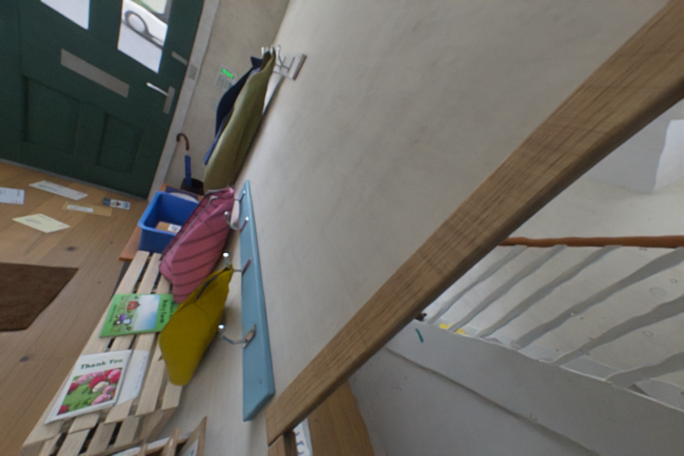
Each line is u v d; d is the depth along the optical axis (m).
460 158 0.249
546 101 0.204
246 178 1.126
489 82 0.251
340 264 0.355
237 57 1.777
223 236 0.952
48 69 1.543
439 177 0.262
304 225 0.490
